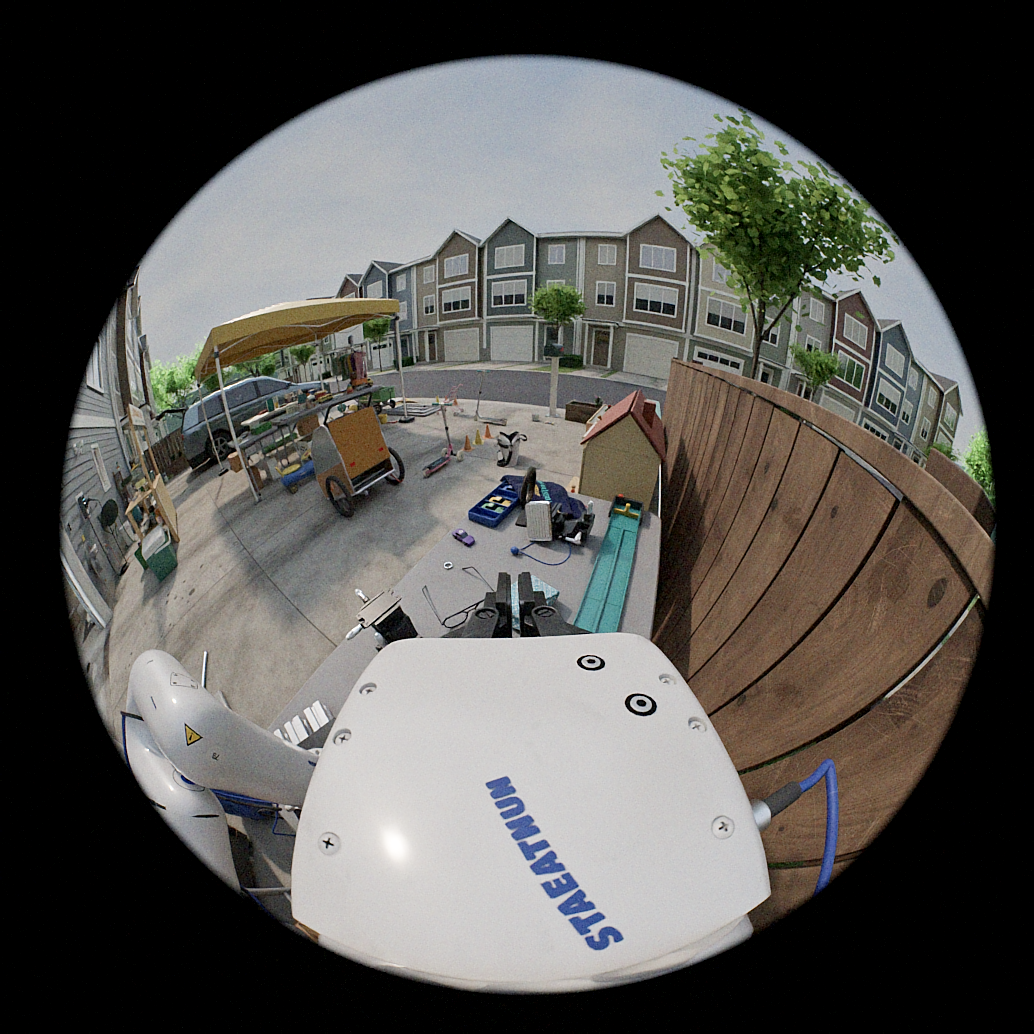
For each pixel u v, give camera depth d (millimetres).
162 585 1129
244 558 1634
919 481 74
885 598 112
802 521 310
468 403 5445
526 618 127
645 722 50
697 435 1265
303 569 1620
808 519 295
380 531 2006
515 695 61
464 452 3242
